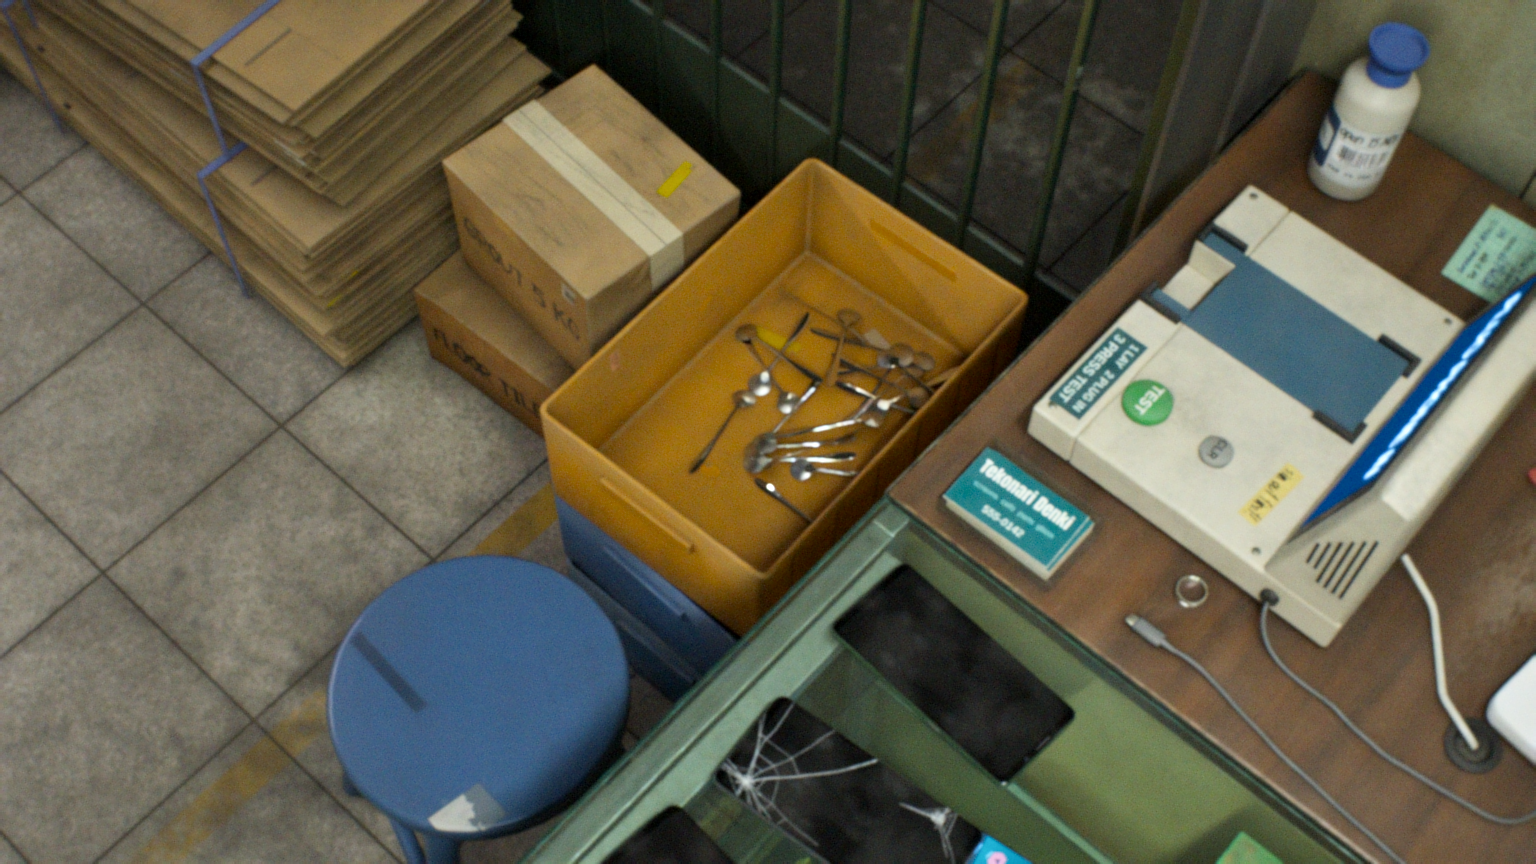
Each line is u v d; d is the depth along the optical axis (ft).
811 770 3.786
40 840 6.801
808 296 6.774
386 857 6.790
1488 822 3.768
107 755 6.985
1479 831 3.758
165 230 8.328
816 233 6.755
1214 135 5.102
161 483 7.625
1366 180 4.562
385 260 7.658
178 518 7.538
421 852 6.172
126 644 7.233
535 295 7.134
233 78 6.931
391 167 7.422
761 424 6.478
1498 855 3.730
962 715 3.853
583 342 7.029
